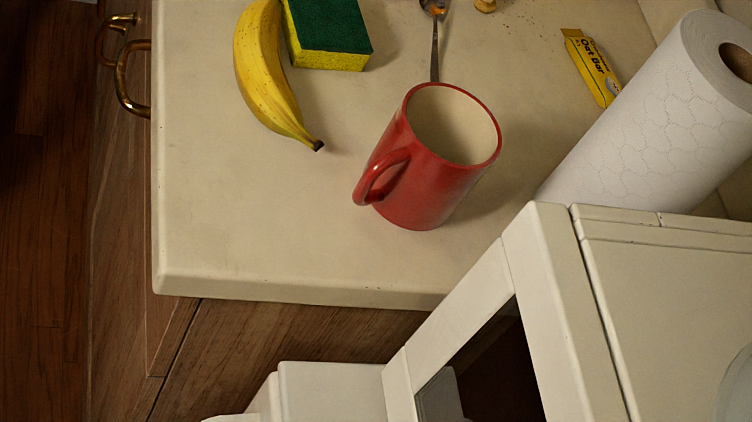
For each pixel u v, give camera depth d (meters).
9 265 1.569
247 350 0.800
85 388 1.343
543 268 0.519
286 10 0.821
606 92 0.936
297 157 0.756
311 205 0.733
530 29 0.982
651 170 0.694
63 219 1.662
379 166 0.679
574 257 0.526
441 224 0.762
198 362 0.807
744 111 0.629
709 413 0.494
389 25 0.897
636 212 0.567
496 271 0.567
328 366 0.725
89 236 1.483
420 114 0.757
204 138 0.731
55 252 1.618
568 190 0.766
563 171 0.780
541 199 0.806
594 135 0.743
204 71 0.772
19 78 1.803
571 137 0.903
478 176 0.708
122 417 0.949
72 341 1.536
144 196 0.936
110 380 1.083
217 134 0.738
